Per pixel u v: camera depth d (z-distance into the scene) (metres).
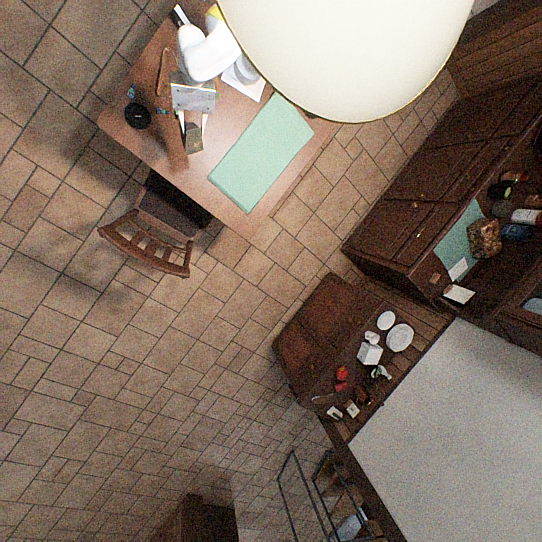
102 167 1.641
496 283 1.640
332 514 3.018
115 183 1.690
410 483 1.435
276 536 3.639
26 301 1.747
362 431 1.786
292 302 2.437
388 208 2.119
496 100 1.857
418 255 1.623
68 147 1.557
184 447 2.594
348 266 2.509
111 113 0.997
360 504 3.153
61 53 1.418
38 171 1.548
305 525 3.788
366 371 1.860
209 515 2.878
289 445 3.094
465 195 1.629
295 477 3.334
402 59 0.305
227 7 0.278
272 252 2.205
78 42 1.425
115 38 1.467
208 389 2.457
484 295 1.655
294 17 0.265
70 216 1.671
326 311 2.096
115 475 2.436
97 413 2.175
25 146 1.494
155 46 0.975
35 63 1.400
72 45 1.423
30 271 1.699
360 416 1.849
